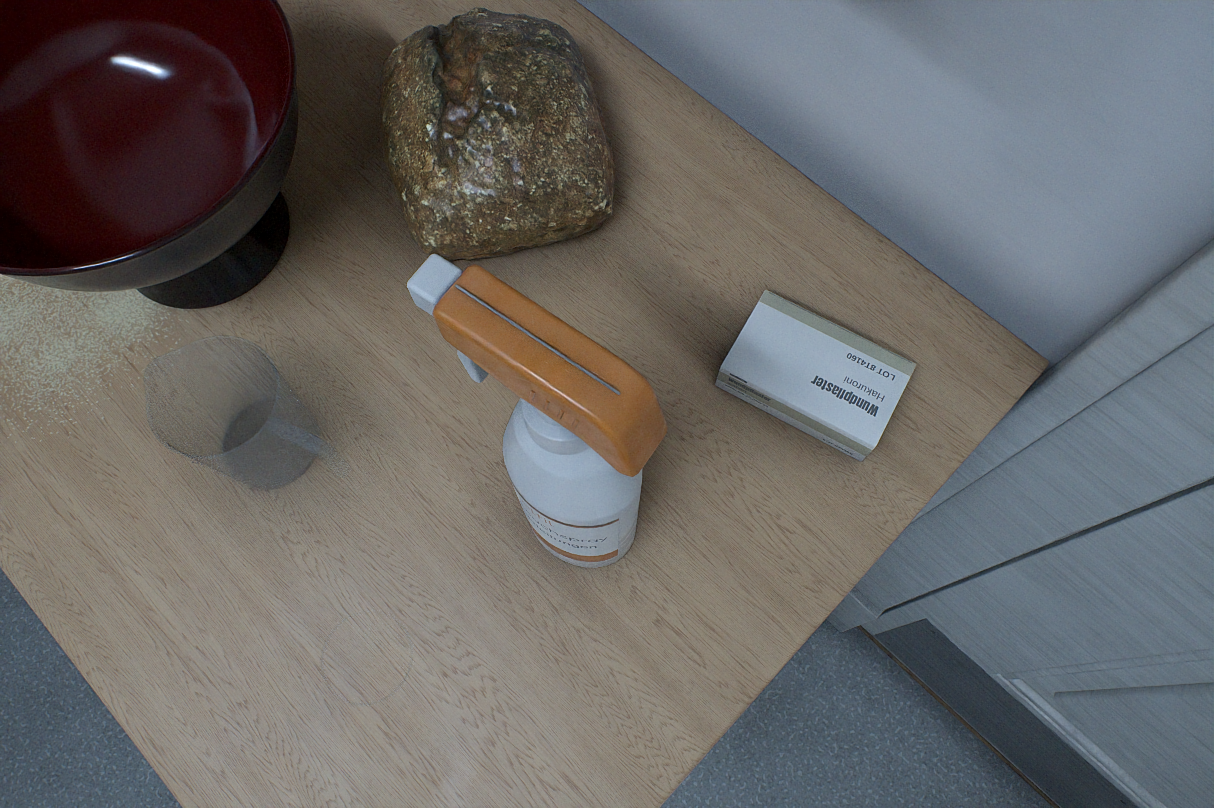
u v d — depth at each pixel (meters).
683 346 0.536
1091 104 0.411
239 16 0.489
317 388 0.528
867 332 0.538
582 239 0.563
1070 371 0.514
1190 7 0.348
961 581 0.921
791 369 0.497
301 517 0.500
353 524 0.498
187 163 0.515
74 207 0.499
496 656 0.472
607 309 0.545
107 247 0.488
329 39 0.624
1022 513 0.688
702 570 0.487
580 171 0.512
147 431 0.520
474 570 0.488
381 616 0.480
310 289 0.552
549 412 0.289
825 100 0.545
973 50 0.438
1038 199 0.475
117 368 0.534
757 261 0.556
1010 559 0.815
